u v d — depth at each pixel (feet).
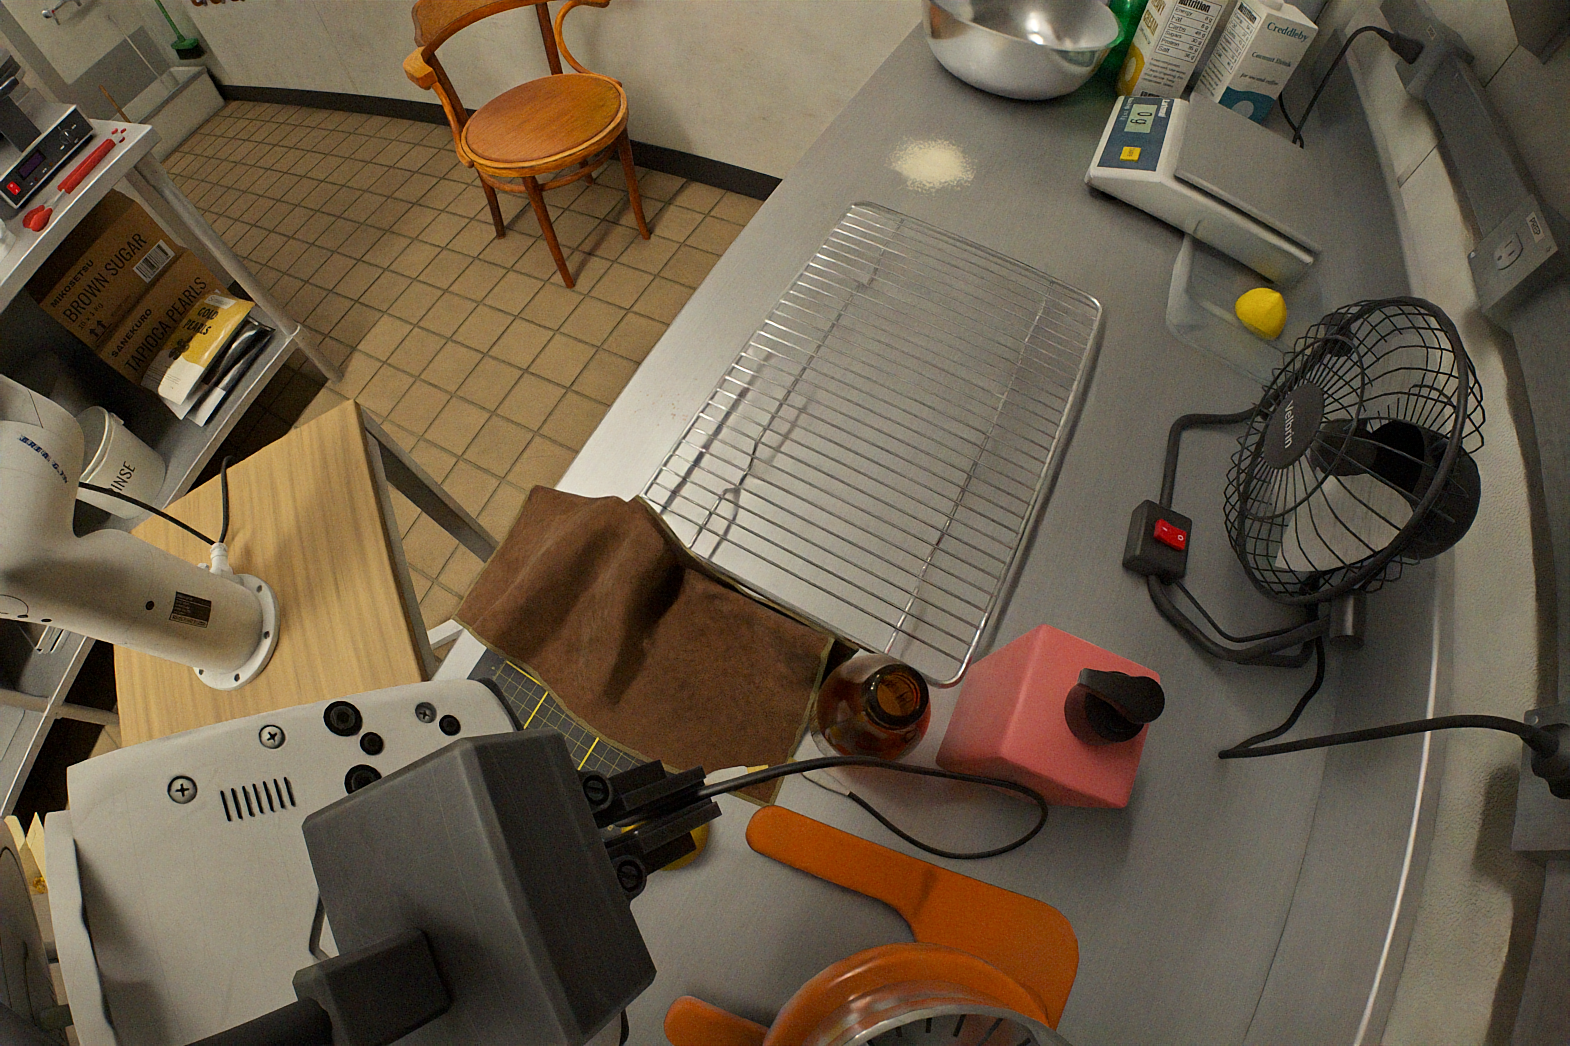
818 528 1.540
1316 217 1.653
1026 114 2.189
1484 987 0.616
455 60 5.882
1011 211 1.953
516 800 0.249
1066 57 1.885
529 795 0.258
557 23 4.466
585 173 4.783
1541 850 0.567
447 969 0.224
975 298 1.802
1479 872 0.748
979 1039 0.607
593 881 0.264
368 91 6.876
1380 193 1.710
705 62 4.858
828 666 1.409
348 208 6.458
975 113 2.182
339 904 0.250
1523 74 0.985
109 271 3.628
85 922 0.207
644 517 1.428
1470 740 0.904
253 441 5.236
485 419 5.185
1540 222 0.851
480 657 1.434
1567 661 0.671
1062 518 1.533
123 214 3.506
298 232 6.365
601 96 4.654
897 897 1.156
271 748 0.335
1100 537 1.511
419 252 6.033
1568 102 0.816
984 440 1.527
